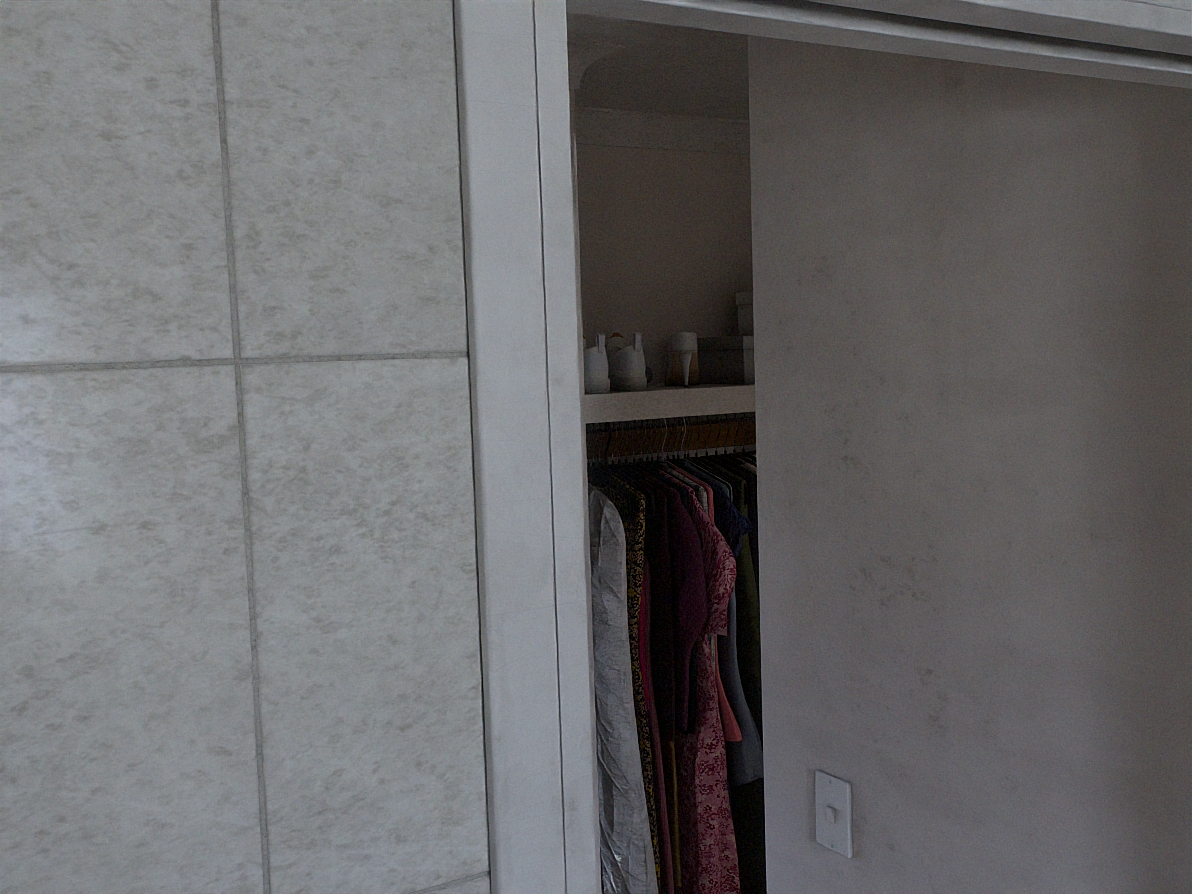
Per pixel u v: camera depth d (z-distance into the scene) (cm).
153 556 60.3
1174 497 133.7
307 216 63.3
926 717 167.9
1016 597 153.1
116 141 58.4
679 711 290.7
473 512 69.2
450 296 67.7
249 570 63.0
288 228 62.8
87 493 58.6
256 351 62.3
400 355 66.6
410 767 68.1
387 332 65.9
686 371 298.6
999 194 150.8
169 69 59.5
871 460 173.2
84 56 57.5
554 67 68.9
